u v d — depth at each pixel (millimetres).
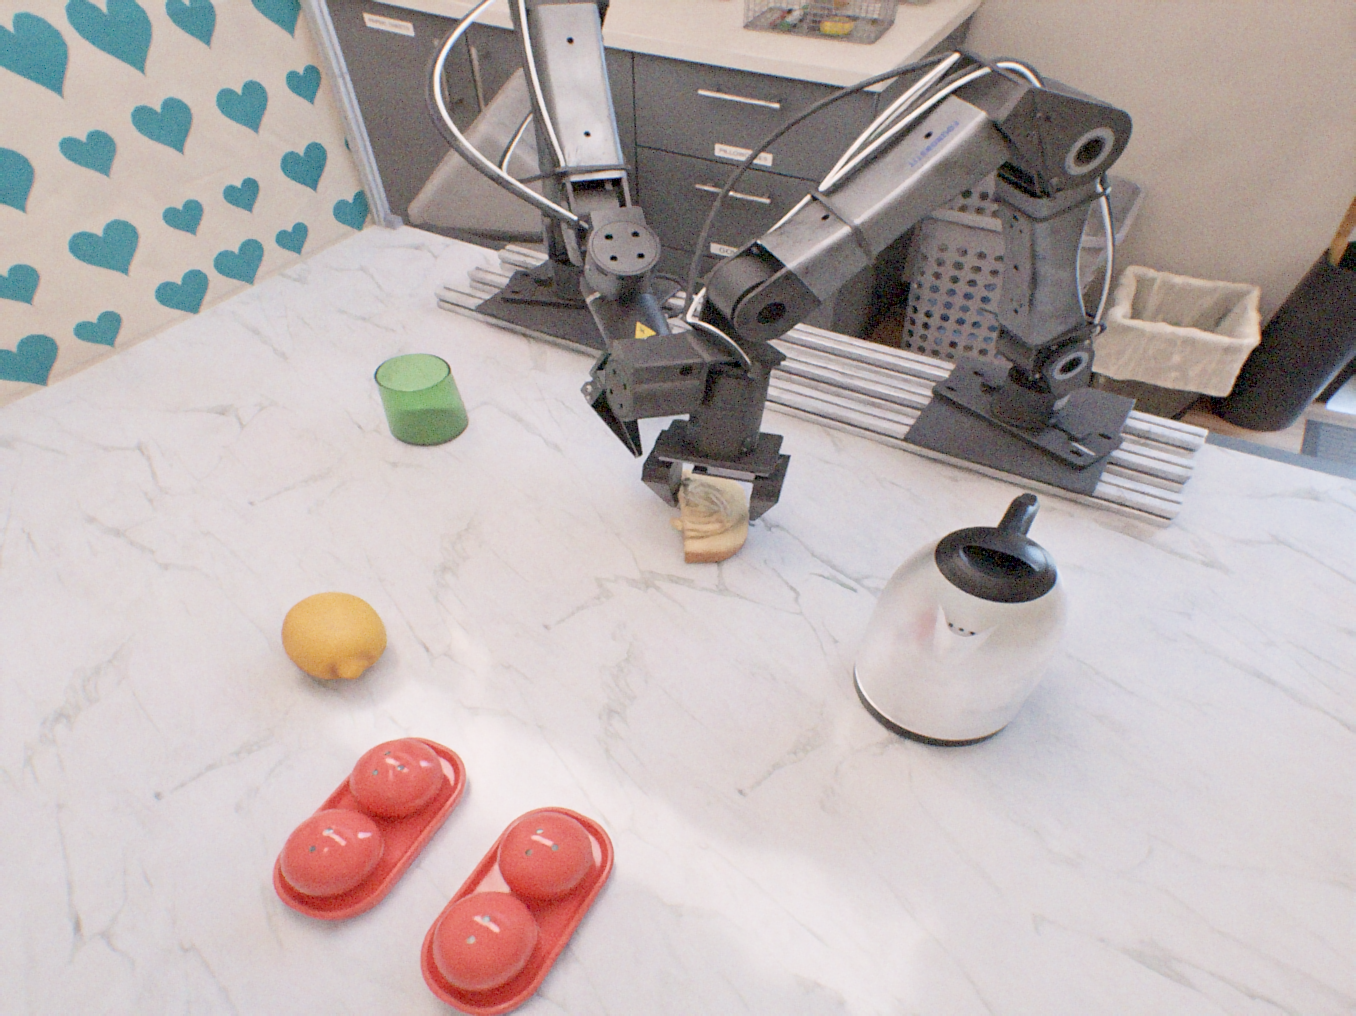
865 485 940
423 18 1972
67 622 800
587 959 599
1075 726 732
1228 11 1846
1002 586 589
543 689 751
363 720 729
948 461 964
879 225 640
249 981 593
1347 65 1843
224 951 606
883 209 633
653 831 663
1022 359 867
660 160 1967
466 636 791
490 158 1617
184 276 1128
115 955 608
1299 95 1892
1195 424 2247
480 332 1145
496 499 919
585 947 605
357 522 893
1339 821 682
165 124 1036
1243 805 686
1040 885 639
